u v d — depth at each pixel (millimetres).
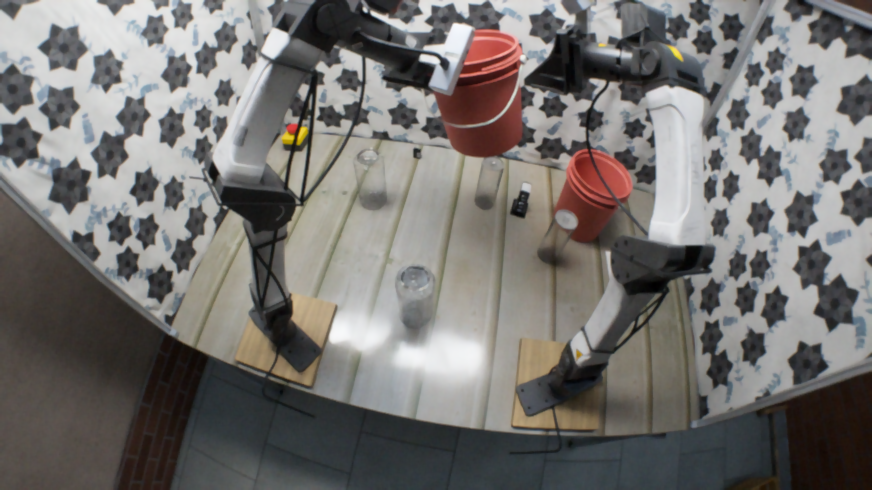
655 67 287
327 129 1091
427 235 873
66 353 541
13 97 188
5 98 177
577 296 790
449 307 763
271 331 590
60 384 501
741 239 586
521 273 822
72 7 224
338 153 453
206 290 742
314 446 1194
